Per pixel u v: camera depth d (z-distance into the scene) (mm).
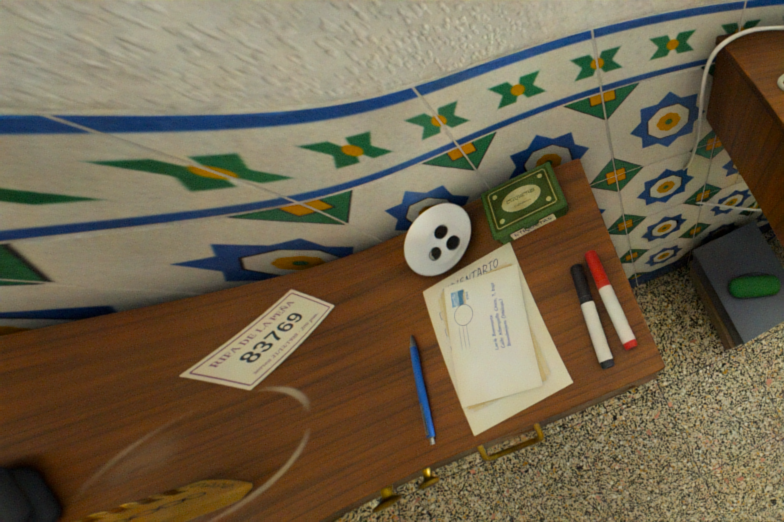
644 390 1154
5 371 358
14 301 352
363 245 433
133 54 232
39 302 359
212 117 261
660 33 380
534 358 403
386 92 285
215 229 336
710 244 1094
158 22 223
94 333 371
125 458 337
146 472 334
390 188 377
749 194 969
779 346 1247
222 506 319
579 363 411
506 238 441
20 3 213
